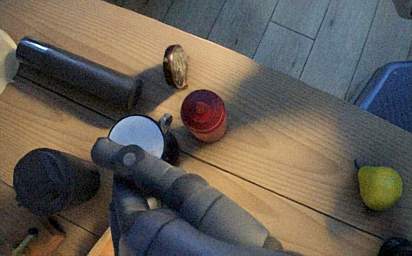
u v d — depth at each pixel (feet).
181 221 0.533
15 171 1.521
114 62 2.072
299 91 2.005
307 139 1.979
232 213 0.523
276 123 1.995
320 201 1.944
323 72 4.583
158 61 2.059
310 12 4.665
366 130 1.967
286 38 4.647
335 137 1.972
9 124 2.072
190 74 2.043
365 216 1.923
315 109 1.992
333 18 4.644
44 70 1.964
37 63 1.946
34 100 2.077
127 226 0.546
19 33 2.126
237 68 2.033
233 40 4.676
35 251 1.931
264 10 4.696
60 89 2.074
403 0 1.469
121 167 0.618
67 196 1.553
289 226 1.940
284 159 1.975
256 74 2.025
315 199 1.947
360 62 4.571
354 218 1.925
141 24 2.085
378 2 4.644
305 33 4.641
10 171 2.045
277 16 4.680
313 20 4.653
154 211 0.556
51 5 2.131
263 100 2.010
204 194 0.551
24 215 2.016
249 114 2.007
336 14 4.647
